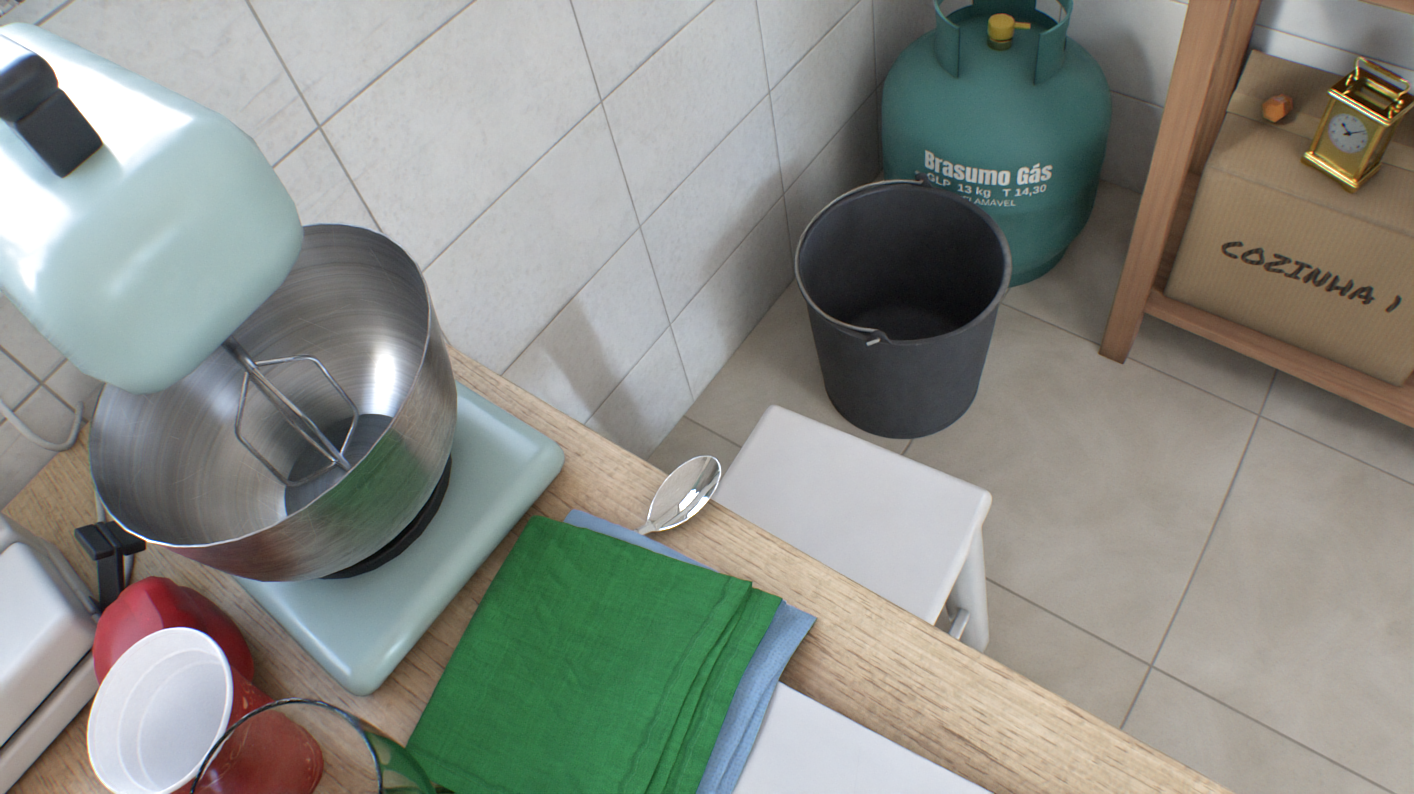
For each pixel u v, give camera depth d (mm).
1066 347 1422
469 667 462
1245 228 1104
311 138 726
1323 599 1116
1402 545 1133
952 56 1252
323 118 727
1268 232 1086
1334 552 1149
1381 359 1108
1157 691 1097
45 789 470
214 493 494
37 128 284
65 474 610
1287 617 1114
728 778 404
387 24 738
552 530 499
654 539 503
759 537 493
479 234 938
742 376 1499
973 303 1385
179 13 589
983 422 1372
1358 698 1035
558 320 1108
